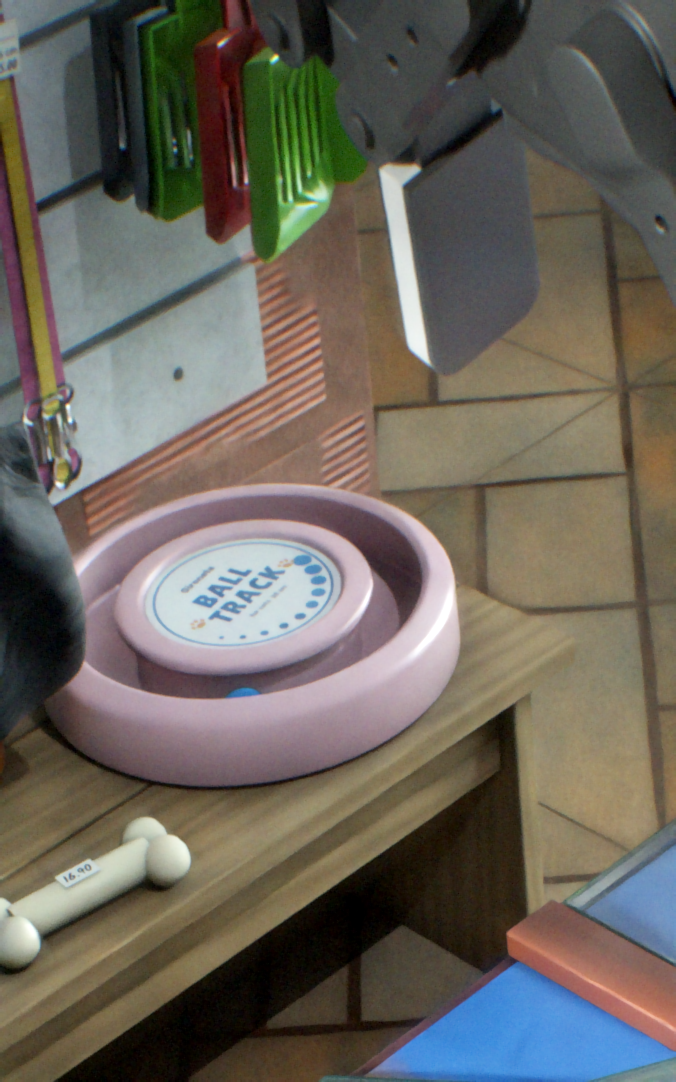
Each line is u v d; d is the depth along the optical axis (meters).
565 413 2.916
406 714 2.049
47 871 1.980
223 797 2.022
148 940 1.930
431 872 2.291
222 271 2.210
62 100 2.038
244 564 2.140
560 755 2.497
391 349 3.046
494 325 0.485
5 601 1.903
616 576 2.692
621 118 0.377
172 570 2.143
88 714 2.042
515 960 0.771
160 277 2.151
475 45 0.411
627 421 2.893
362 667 2.022
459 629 2.146
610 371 2.969
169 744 2.015
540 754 2.501
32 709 1.959
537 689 2.572
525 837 2.189
